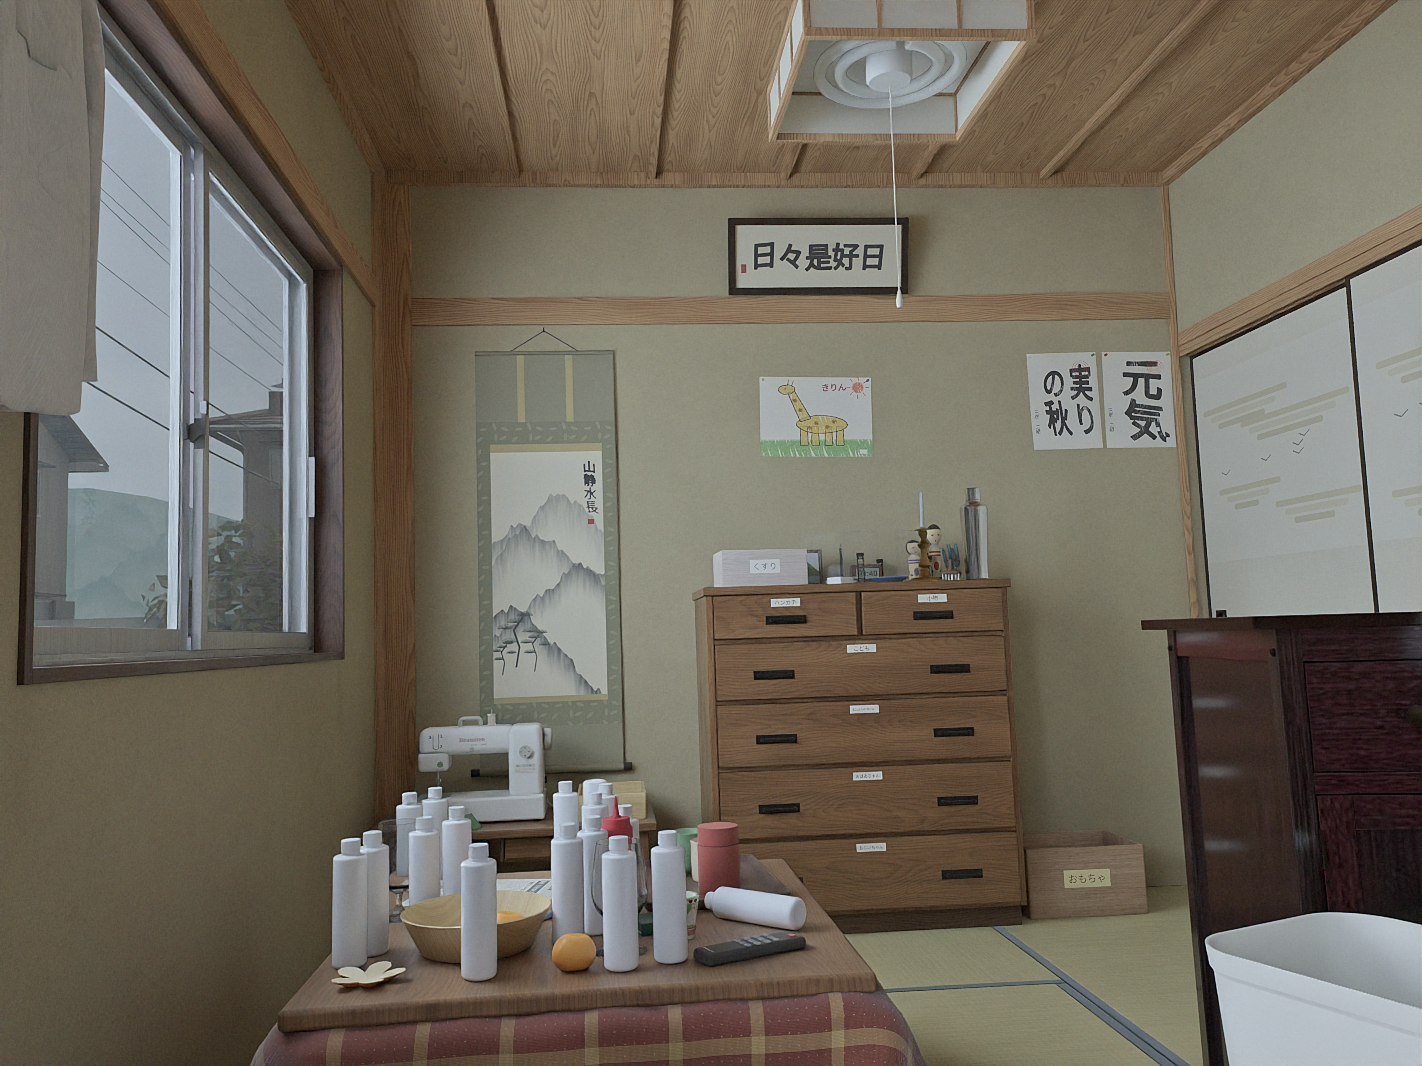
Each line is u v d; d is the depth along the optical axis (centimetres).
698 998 150.3
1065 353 379.8
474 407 360.8
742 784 314.8
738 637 318.8
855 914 317.6
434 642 352.4
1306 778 151.6
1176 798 368.3
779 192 376.8
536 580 356.6
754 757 315.8
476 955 154.6
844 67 236.6
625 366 366.4
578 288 367.6
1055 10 283.3
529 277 366.5
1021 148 362.8
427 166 361.2
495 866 157.7
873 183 376.9
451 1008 147.5
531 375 362.7
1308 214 313.5
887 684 321.2
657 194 373.1
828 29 215.5
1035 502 374.0
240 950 213.7
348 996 150.8
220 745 204.4
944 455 372.9
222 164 234.0
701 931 176.6
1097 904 329.4
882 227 371.0
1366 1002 108.8
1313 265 310.9
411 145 345.9
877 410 372.4
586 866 176.7
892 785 318.5
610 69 303.7
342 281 307.1
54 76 132.4
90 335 138.8
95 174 140.9
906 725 320.5
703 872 194.9
